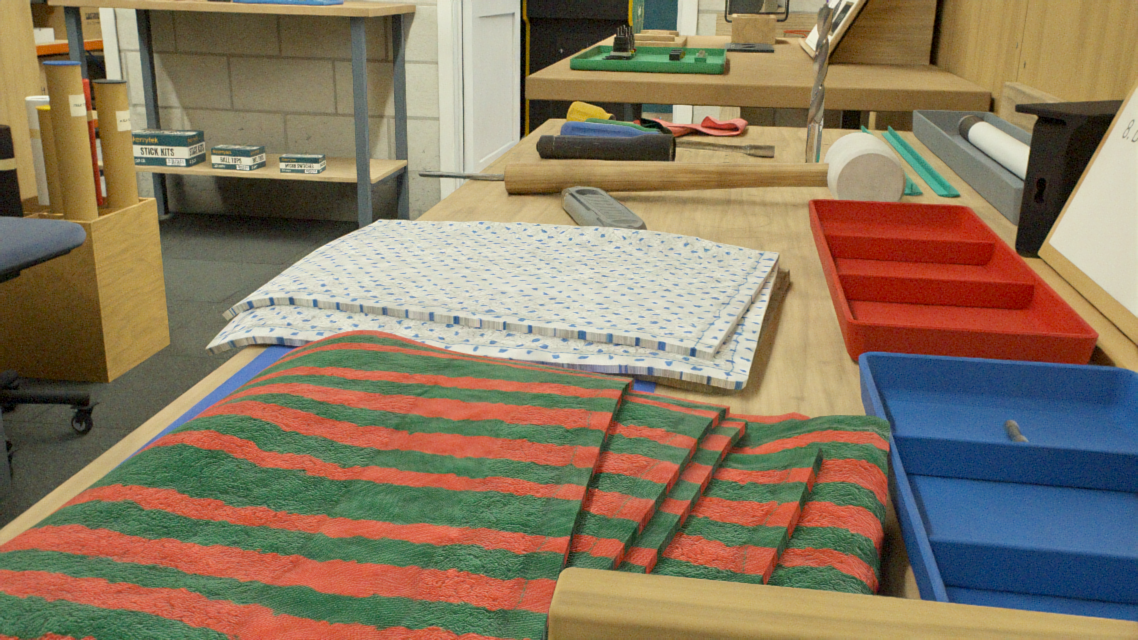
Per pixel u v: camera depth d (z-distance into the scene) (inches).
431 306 20.81
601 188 34.47
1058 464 15.09
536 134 48.43
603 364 18.87
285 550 10.90
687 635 5.79
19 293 110.59
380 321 20.65
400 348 16.67
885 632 5.69
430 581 10.40
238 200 188.08
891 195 31.95
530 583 10.40
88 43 257.35
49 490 89.27
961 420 17.40
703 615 5.81
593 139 41.28
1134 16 36.82
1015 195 31.58
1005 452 15.14
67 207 108.10
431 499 11.99
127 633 9.07
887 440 14.62
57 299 110.20
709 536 12.26
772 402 18.38
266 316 21.14
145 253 117.63
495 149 201.94
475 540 11.16
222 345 20.64
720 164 34.07
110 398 108.24
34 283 110.03
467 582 10.39
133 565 10.42
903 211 30.63
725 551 11.92
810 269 26.86
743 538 12.17
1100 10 40.23
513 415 14.12
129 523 11.22
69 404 98.47
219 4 154.47
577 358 19.12
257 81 181.37
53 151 110.75
